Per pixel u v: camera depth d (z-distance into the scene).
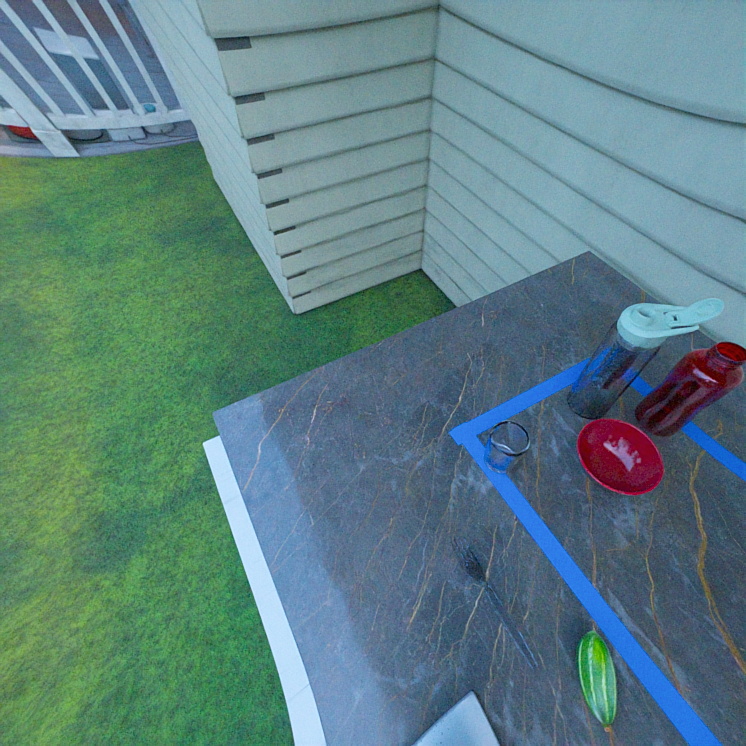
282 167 1.422
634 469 0.639
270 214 1.521
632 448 0.650
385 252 1.947
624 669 0.509
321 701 0.488
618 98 0.941
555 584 0.561
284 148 1.372
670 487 0.642
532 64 1.094
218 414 0.721
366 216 1.741
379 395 0.745
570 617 0.537
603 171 1.030
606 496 0.634
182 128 3.099
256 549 0.591
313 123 1.354
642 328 0.545
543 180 1.211
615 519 0.613
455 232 1.727
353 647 0.518
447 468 0.661
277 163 1.392
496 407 0.729
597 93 0.975
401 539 0.596
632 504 0.626
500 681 0.498
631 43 0.893
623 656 0.516
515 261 1.461
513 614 0.539
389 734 0.472
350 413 0.722
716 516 0.617
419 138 1.602
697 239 0.902
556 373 0.775
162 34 1.872
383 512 0.619
